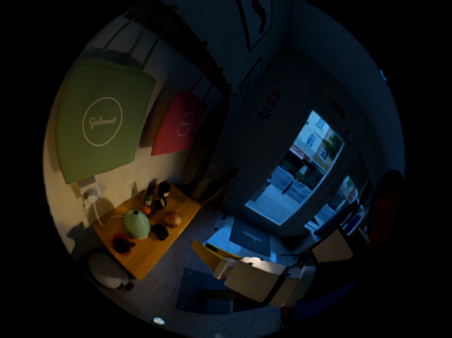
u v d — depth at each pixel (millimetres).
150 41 128
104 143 165
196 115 521
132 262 209
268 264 100
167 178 801
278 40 712
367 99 434
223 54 415
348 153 1037
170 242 415
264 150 1436
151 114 348
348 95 791
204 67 382
